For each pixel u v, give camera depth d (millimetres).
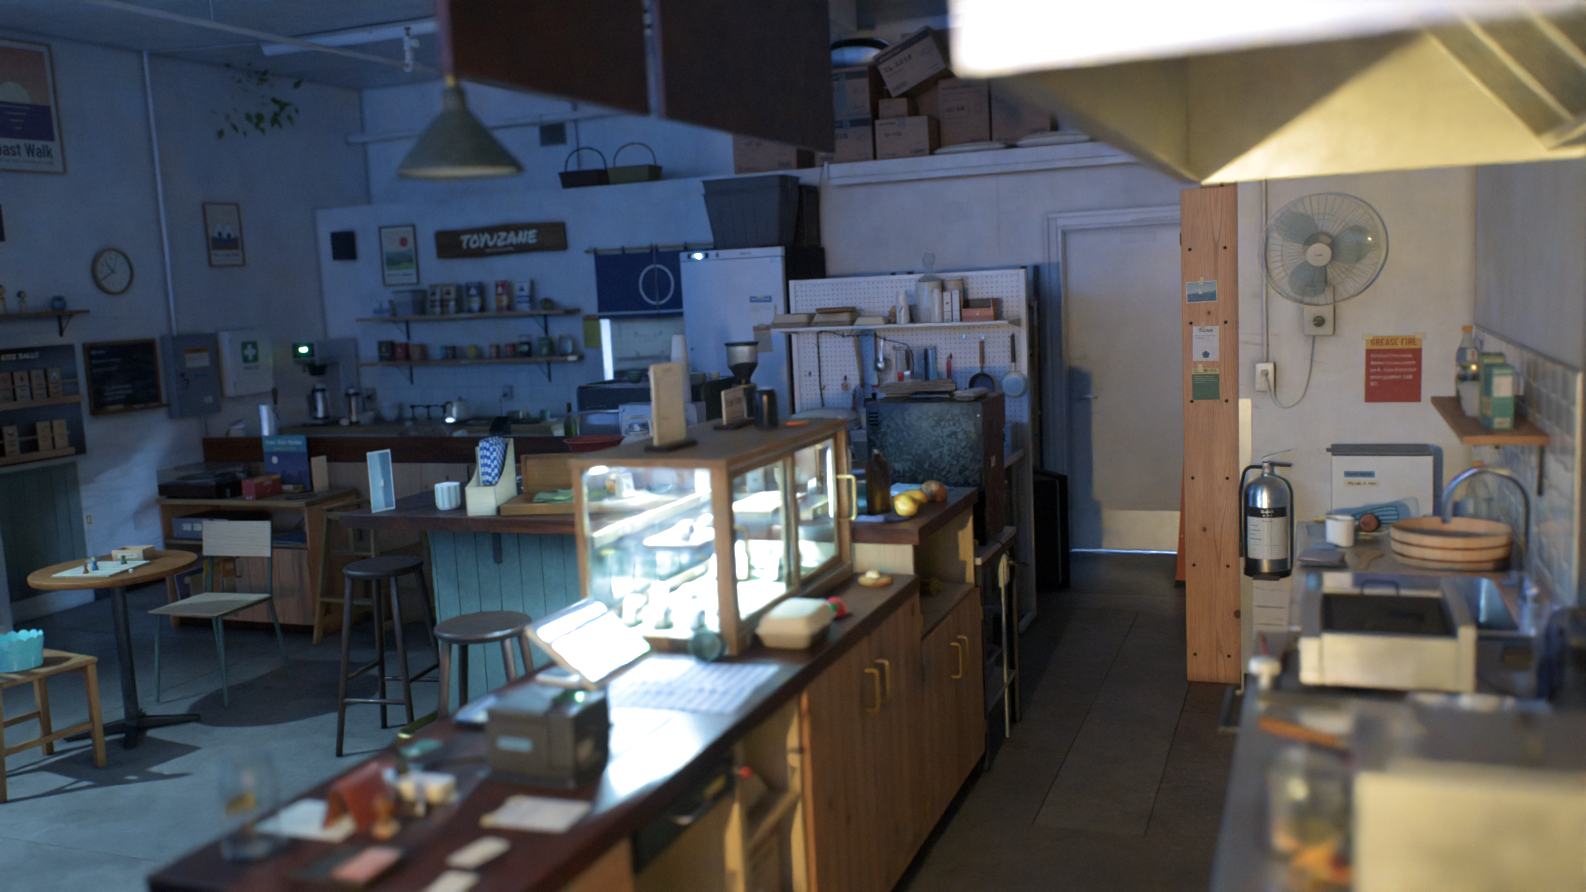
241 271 9590
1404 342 5092
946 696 4259
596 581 4648
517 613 4395
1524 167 3784
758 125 3172
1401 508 4900
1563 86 2324
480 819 2272
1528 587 3303
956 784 4376
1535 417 3565
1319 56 3021
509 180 10367
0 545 7173
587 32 2429
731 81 3026
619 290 9327
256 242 9726
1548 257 3393
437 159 2477
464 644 4156
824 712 3206
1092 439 8340
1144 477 8251
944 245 8462
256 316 9725
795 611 3277
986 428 4893
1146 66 2398
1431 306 5043
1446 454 5091
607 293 9366
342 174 10584
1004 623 5093
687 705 2828
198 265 9221
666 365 3379
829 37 3635
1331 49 3010
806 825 3142
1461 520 4004
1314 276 5108
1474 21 2483
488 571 4815
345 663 5280
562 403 9670
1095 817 4360
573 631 2664
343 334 10335
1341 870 1597
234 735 5641
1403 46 2955
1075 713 5385
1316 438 5258
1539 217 3530
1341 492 4970
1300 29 1084
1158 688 5648
